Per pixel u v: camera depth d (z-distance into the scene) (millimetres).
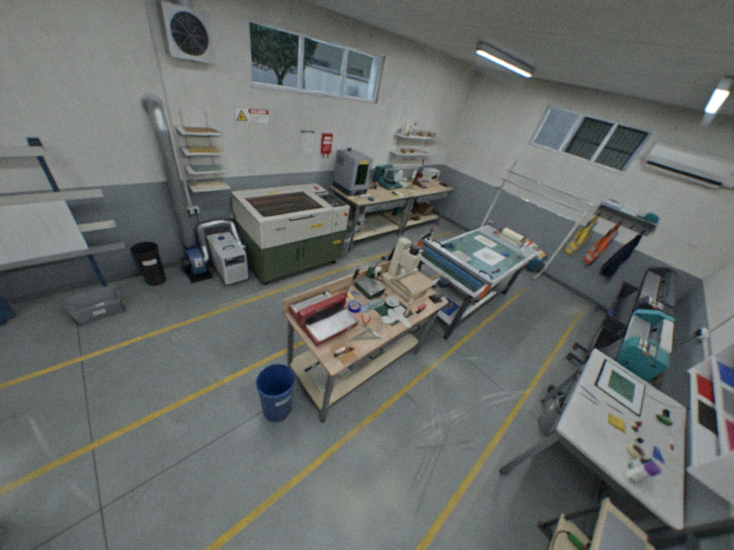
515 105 4878
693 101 2931
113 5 2058
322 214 3499
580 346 3729
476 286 2928
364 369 2701
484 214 5916
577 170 4501
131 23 2170
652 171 3861
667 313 2922
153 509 1754
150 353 2582
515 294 4635
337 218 3716
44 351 2395
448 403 2781
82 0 1952
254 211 3120
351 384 2546
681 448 1853
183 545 1655
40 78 2031
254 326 3068
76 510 1675
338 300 2162
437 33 2921
